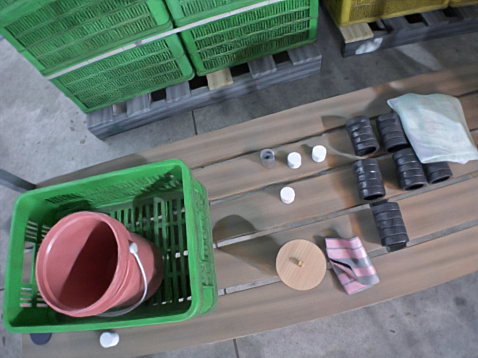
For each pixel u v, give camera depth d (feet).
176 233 2.205
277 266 1.648
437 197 1.985
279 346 3.256
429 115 2.027
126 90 4.602
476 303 3.041
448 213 1.929
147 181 2.061
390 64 4.492
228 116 4.604
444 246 1.853
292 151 2.311
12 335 3.777
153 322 1.500
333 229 2.027
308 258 1.637
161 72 4.221
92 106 4.481
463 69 2.345
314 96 4.484
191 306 1.503
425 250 1.867
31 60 3.421
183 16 3.483
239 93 4.647
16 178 2.395
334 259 1.892
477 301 3.046
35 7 2.838
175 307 1.946
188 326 1.933
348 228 2.012
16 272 1.814
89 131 4.585
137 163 2.510
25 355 2.007
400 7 4.181
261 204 2.183
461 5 4.216
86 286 1.829
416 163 1.931
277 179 2.240
